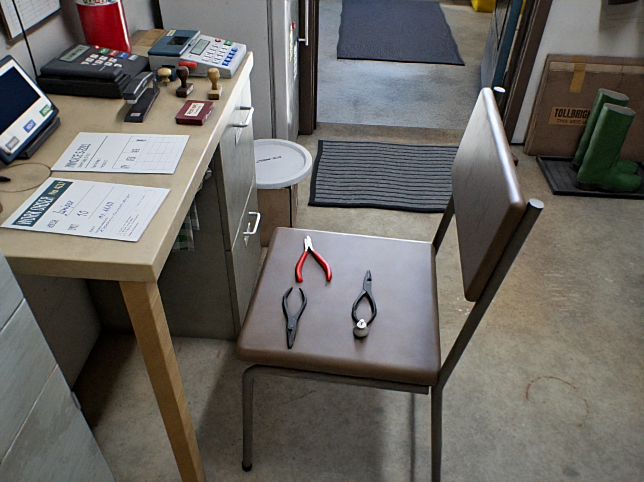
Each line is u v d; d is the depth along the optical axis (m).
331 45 3.577
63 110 1.085
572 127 2.388
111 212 0.813
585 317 1.672
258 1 1.732
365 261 1.178
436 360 0.970
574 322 1.654
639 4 2.107
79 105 1.105
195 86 1.197
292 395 1.418
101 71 1.109
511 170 0.754
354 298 1.087
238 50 1.314
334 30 3.827
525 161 2.428
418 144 2.515
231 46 1.324
